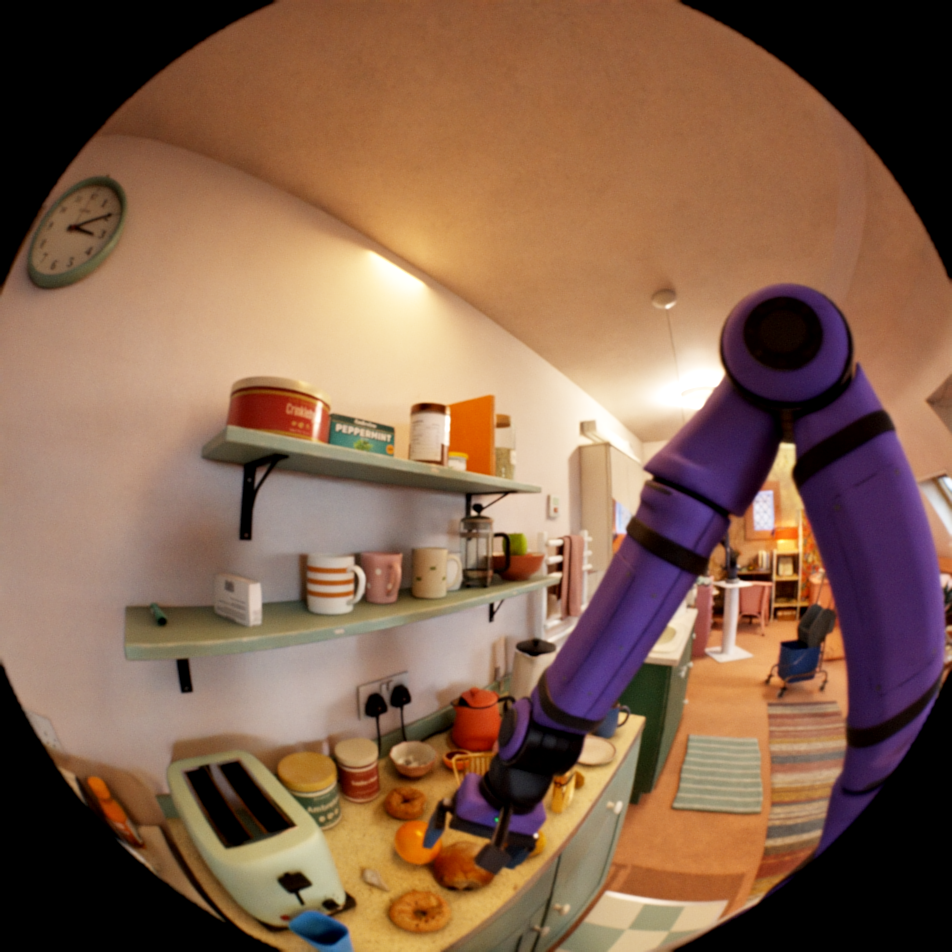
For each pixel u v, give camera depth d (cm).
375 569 65.5
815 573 366.2
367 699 70.8
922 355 95.7
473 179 63.6
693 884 61.1
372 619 54.3
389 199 68.6
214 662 48.0
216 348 52.9
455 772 57.0
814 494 17.3
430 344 97.8
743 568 430.9
